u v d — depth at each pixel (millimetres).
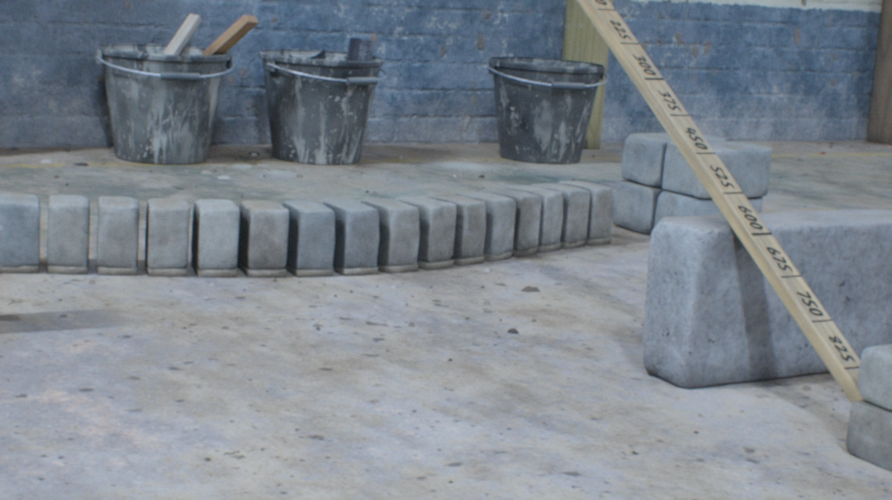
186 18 4185
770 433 1995
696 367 2166
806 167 4695
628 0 4914
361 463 1775
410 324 2423
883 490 1804
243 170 3883
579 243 3166
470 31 4641
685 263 2150
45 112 4037
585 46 4719
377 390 2066
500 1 4675
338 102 4019
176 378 2059
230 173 3820
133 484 1659
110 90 3886
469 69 4663
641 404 2085
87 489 1635
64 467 1696
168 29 4165
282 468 1740
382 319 2455
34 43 3990
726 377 2199
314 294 2565
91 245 2864
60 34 4020
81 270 2620
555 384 2153
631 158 3392
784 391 2197
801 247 2231
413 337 2356
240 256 2735
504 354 2294
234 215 2655
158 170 3791
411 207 2800
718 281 2159
